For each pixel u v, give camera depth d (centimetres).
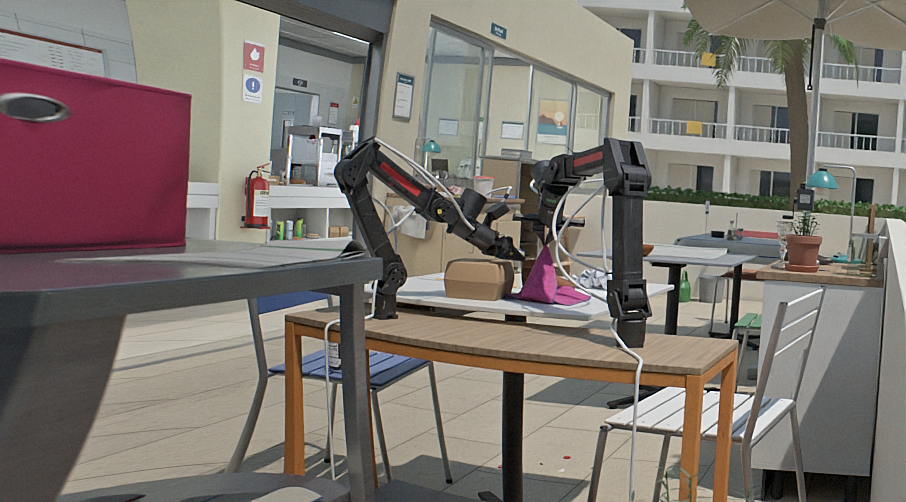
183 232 117.6
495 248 186.6
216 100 470.1
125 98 110.6
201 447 235.3
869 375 252.2
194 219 468.1
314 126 648.4
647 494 252.1
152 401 281.3
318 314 154.2
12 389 81.8
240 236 488.9
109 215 110.1
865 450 252.8
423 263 506.4
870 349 252.0
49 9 685.6
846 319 251.7
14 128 104.1
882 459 114.6
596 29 882.9
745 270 579.4
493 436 292.3
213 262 98.7
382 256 160.4
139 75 469.5
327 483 126.9
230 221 480.7
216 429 249.9
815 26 442.7
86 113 107.9
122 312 82.9
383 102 493.1
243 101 483.7
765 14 496.6
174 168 115.6
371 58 491.6
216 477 127.3
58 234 107.1
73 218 107.8
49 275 88.0
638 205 162.7
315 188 571.8
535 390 367.2
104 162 109.3
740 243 491.4
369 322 155.5
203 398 282.0
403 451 257.1
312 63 903.8
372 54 491.6
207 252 109.3
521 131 1005.7
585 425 320.2
